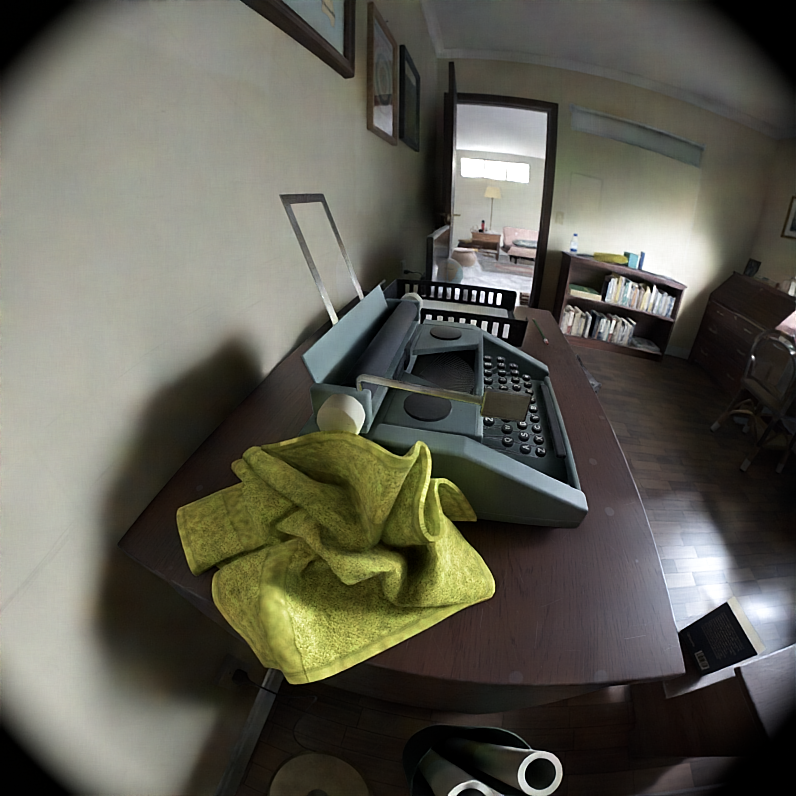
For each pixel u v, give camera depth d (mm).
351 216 856
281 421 454
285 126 450
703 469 1309
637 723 441
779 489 1059
